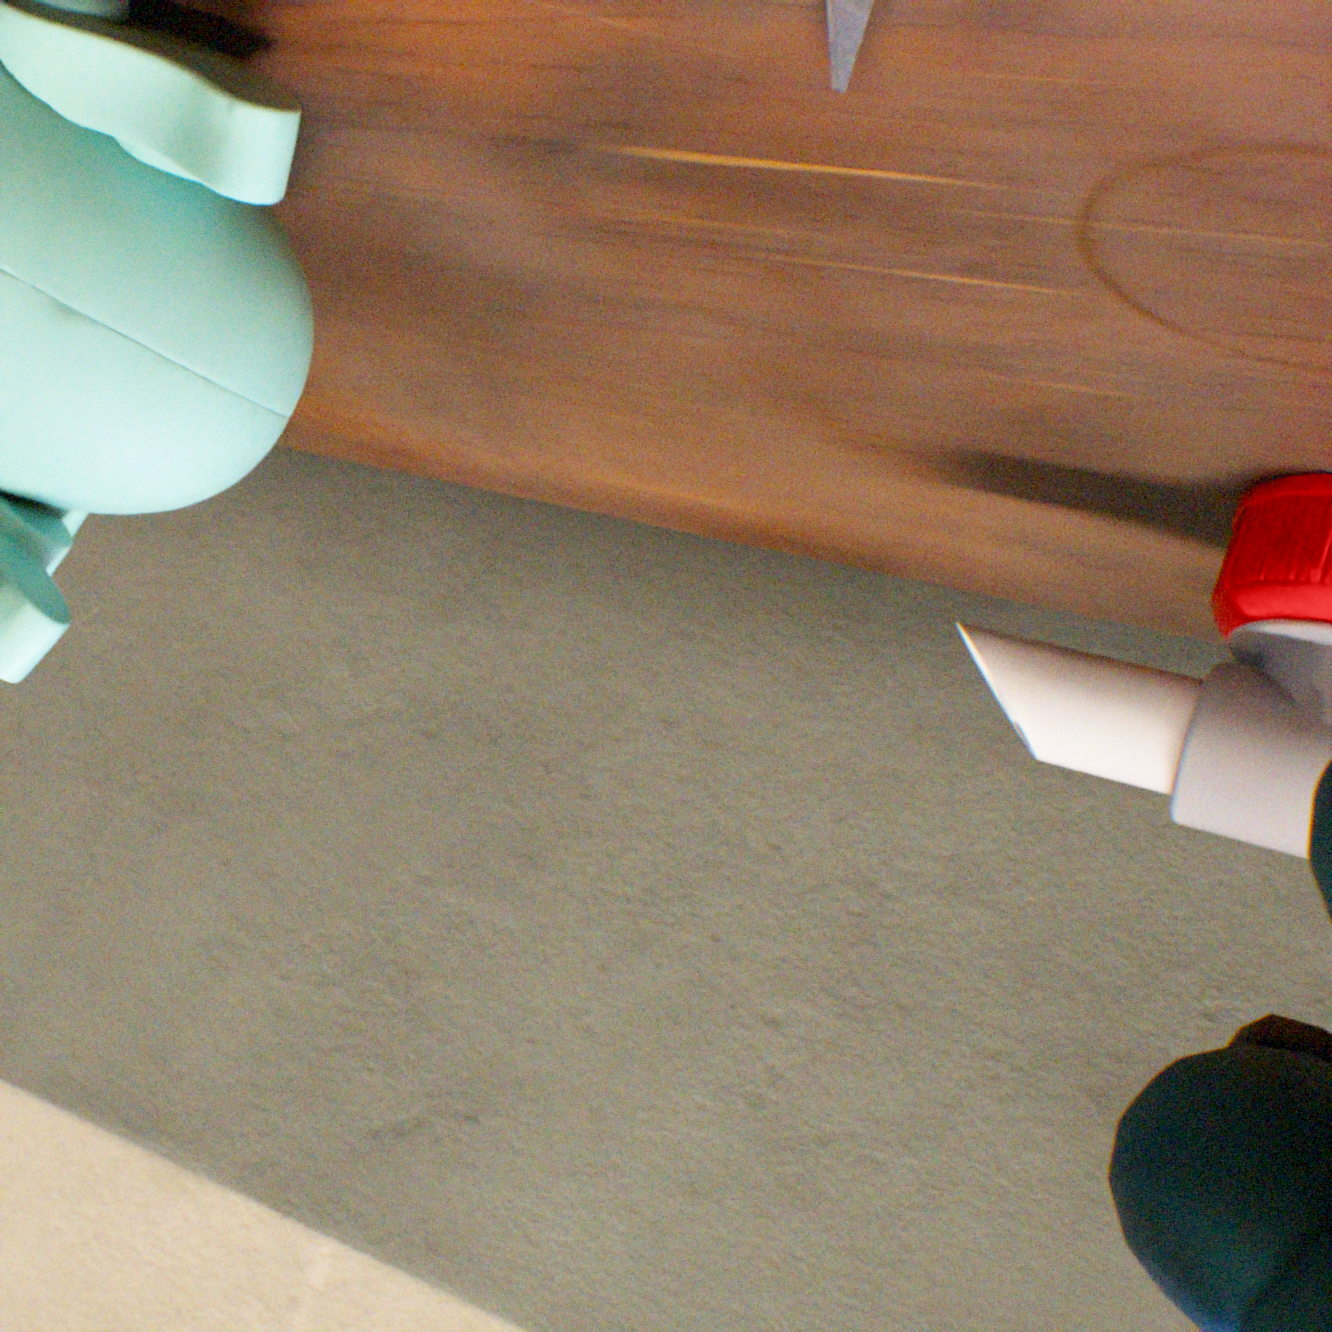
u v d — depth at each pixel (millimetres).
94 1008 642
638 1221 536
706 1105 538
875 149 358
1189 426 408
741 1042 539
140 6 418
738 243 411
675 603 591
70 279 388
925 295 401
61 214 388
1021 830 522
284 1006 609
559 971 570
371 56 399
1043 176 345
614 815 578
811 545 561
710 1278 522
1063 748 429
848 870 540
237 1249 592
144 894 647
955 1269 495
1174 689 418
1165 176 331
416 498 647
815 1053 528
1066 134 331
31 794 683
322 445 656
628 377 500
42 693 696
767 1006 539
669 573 595
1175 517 451
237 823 639
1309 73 293
